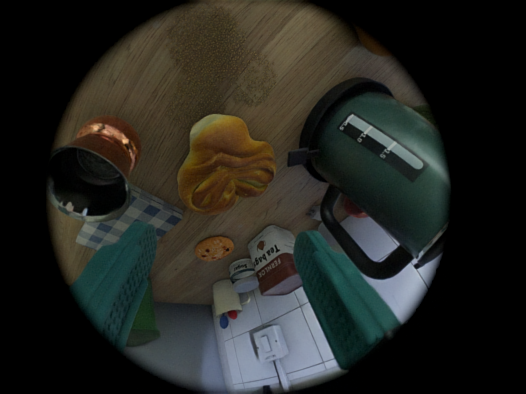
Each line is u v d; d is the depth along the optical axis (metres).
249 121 0.235
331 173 0.242
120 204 0.159
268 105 0.227
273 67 0.197
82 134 0.149
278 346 0.434
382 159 0.170
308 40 0.184
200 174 0.219
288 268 0.324
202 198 0.240
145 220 0.277
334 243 0.428
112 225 0.265
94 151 0.118
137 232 0.084
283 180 0.325
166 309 0.587
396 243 0.374
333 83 0.226
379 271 0.202
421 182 0.138
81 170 0.162
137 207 0.256
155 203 0.267
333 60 0.205
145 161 0.233
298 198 0.372
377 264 0.210
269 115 0.237
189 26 0.150
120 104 0.179
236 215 0.356
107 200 0.167
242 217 0.365
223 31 0.160
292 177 0.326
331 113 0.227
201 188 0.232
